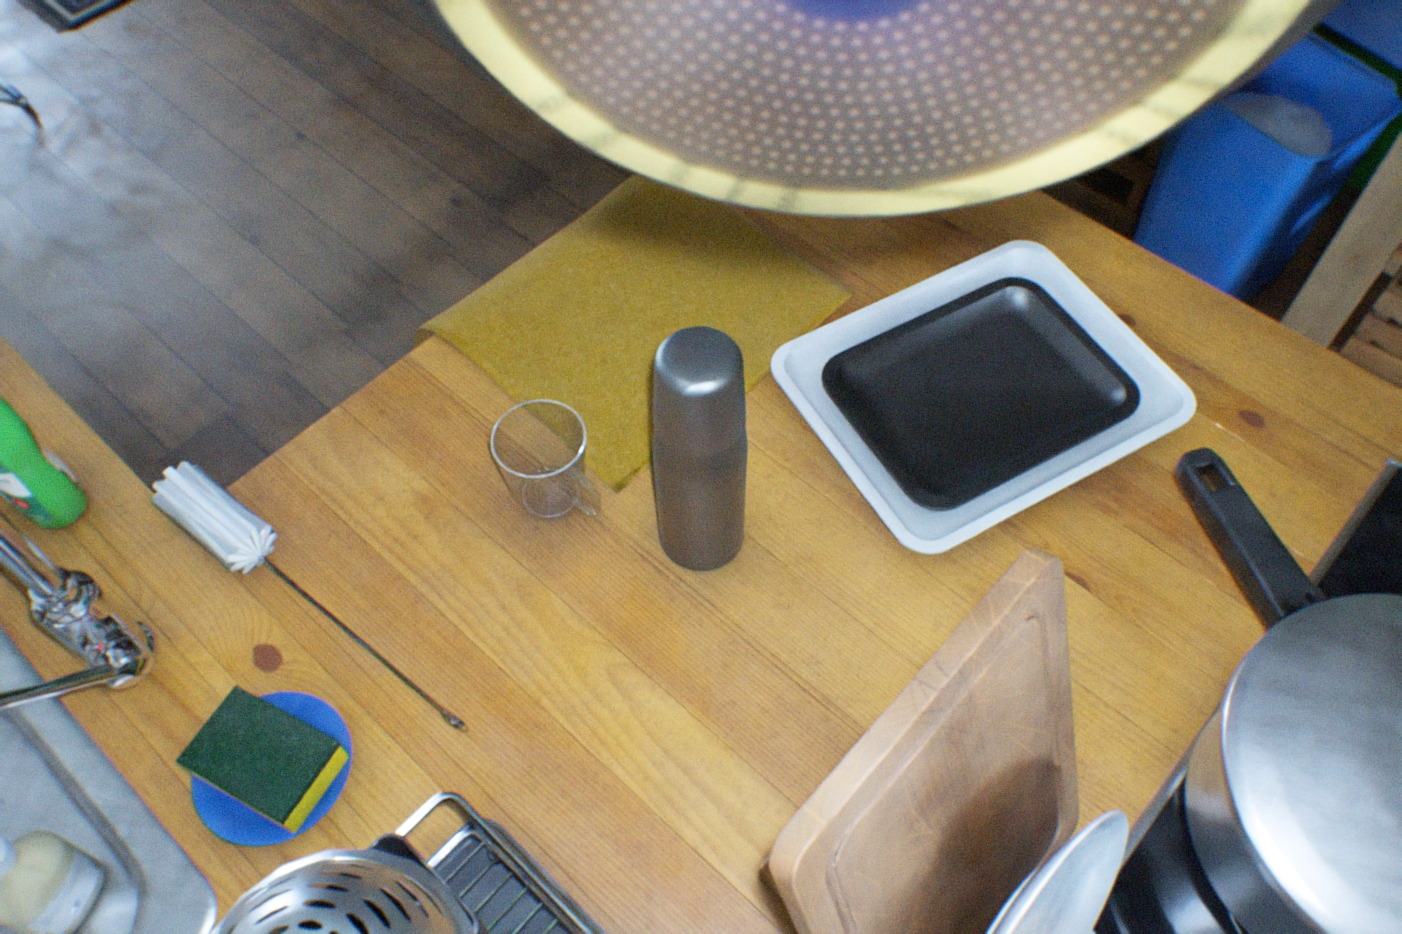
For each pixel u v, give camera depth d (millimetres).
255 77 2717
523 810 839
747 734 869
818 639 912
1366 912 655
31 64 2753
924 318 1072
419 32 2807
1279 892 678
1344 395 1042
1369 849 667
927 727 567
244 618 928
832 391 1026
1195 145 2054
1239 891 754
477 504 986
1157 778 847
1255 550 813
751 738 867
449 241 2409
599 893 805
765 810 837
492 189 2495
